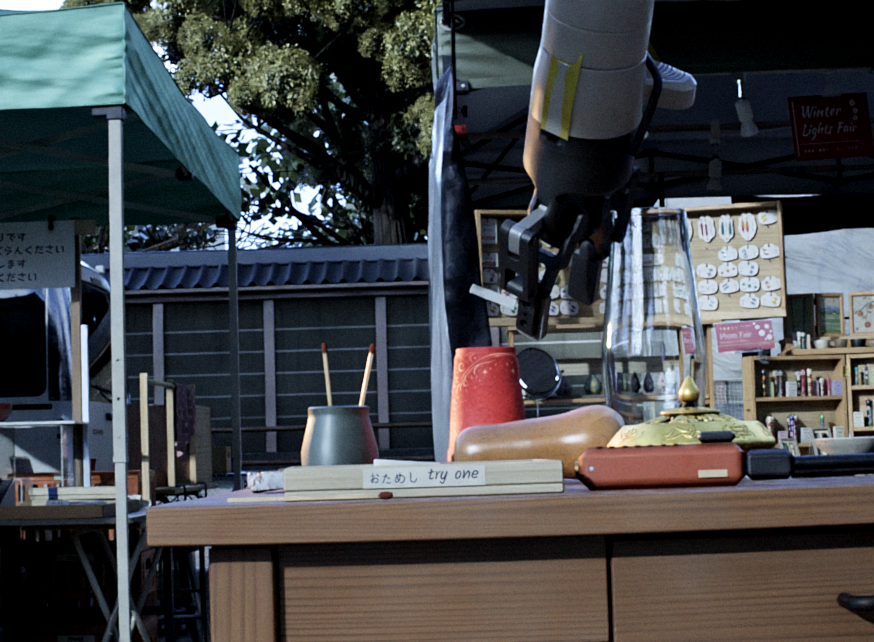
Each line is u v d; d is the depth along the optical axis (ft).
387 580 3.503
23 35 15.345
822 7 16.353
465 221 15.238
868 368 17.217
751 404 16.758
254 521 3.407
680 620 3.488
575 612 3.492
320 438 4.644
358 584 3.503
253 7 81.436
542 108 3.861
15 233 18.092
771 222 17.262
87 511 15.392
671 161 24.595
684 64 16.331
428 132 78.543
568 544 3.504
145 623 18.346
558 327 17.014
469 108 21.834
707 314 17.269
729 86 22.947
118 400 15.104
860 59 16.299
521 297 4.021
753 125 16.576
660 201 22.713
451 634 3.492
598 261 4.241
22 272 18.053
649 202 99.606
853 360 17.259
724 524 3.394
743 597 3.490
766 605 3.488
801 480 3.851
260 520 3.407
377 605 3.499
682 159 24.452
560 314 17.484
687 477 3.628
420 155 88.734
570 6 3.706
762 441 4.007
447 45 16.383
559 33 3.753
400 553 3.507
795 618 3.485
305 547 3.511
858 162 24.594
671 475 3.631
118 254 15.208
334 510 3.407
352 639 3.494
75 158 19.282
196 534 3.407
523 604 3.495
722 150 24.572
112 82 15.290
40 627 18.153
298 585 3.505
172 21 82.008
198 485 21.150
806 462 3.612
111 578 19.150
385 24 78.320
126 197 23.376
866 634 3.480
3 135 22.231
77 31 15.336
